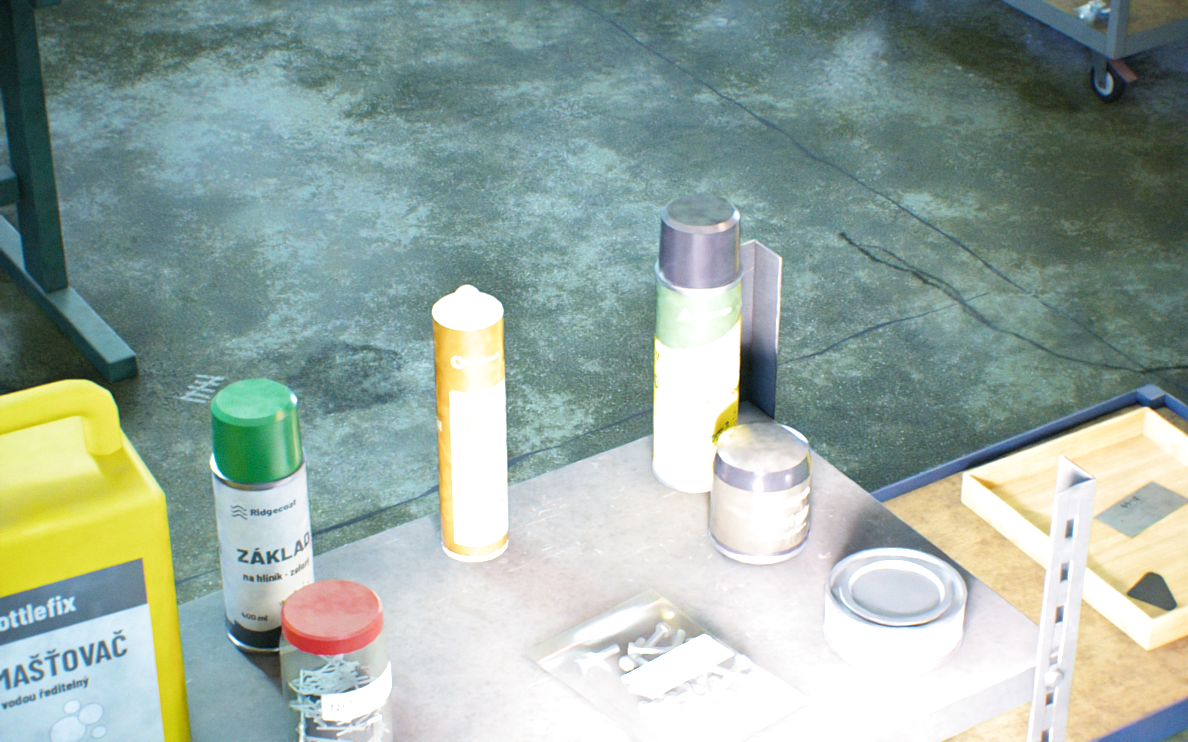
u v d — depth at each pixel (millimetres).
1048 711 1974
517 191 5848
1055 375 5231
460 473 2002
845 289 5502
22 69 5119
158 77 6308
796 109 6176
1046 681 1954
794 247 5646
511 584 2020
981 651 1953
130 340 5333
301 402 5146
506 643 1960
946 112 6165
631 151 6003
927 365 5260
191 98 6218
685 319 2037
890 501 3459
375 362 5266
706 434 2093
